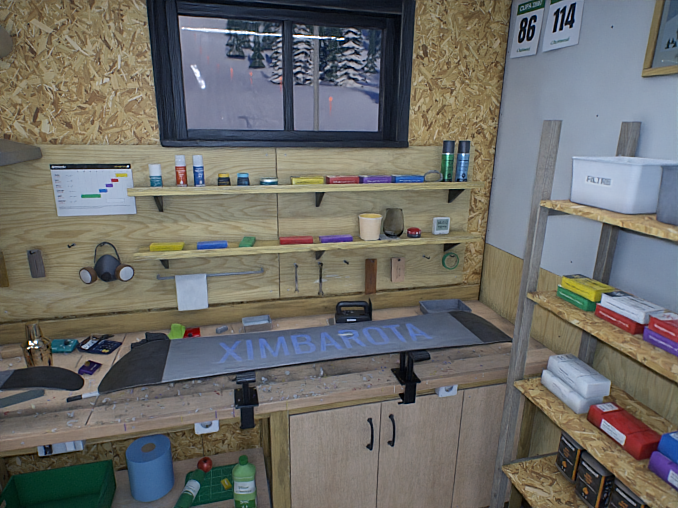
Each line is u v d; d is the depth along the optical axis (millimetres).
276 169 2008
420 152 2149
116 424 1404
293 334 1640
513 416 1677
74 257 1880
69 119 1752
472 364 1792
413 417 1838
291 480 1768
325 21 1960
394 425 1773
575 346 1819
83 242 1873
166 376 1356
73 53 1694
